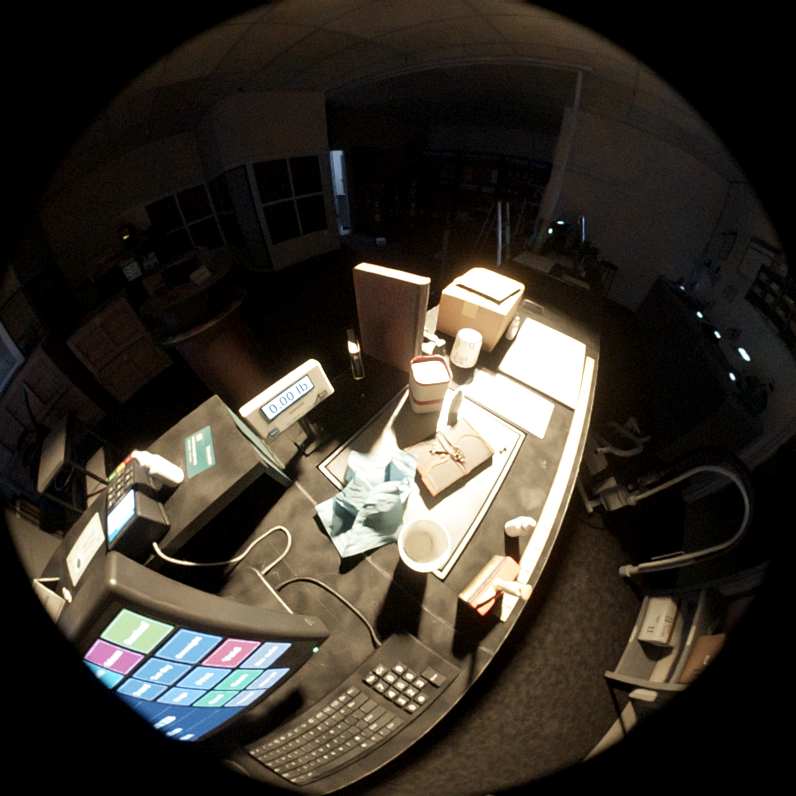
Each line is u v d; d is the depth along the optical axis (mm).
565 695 497
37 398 754
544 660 679
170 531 224
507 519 415
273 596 302
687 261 1830
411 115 3714
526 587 212
